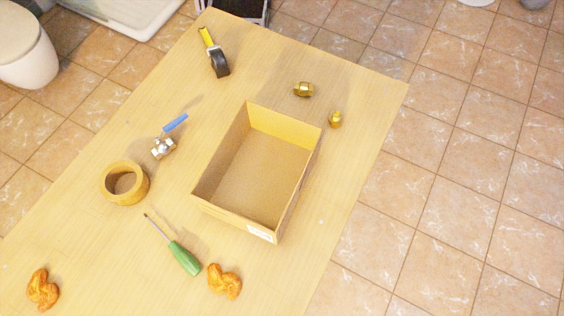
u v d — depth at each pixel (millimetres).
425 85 1942
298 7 2223
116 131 867
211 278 696
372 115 879
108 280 712
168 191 796
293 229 754
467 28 2126
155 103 903
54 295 689
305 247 737
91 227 761
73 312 687
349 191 791
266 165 817
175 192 794
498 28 2122
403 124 1833
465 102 1889
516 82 1943
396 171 1715
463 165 1725
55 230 759
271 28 2146
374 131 859
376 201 1648
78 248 741
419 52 2048
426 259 1529
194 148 844
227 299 694
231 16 1038
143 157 835
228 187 794
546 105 1874
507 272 1502
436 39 2090
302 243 740
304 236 747
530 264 1516
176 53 977
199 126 871
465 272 1504
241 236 748
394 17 2174
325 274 1506
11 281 714
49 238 752
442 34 2107
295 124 746
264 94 912
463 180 1690
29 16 1585
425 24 2145
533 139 1785
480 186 1676
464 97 1904
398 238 1571
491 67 1992
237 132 779
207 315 681
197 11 1927
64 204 785
